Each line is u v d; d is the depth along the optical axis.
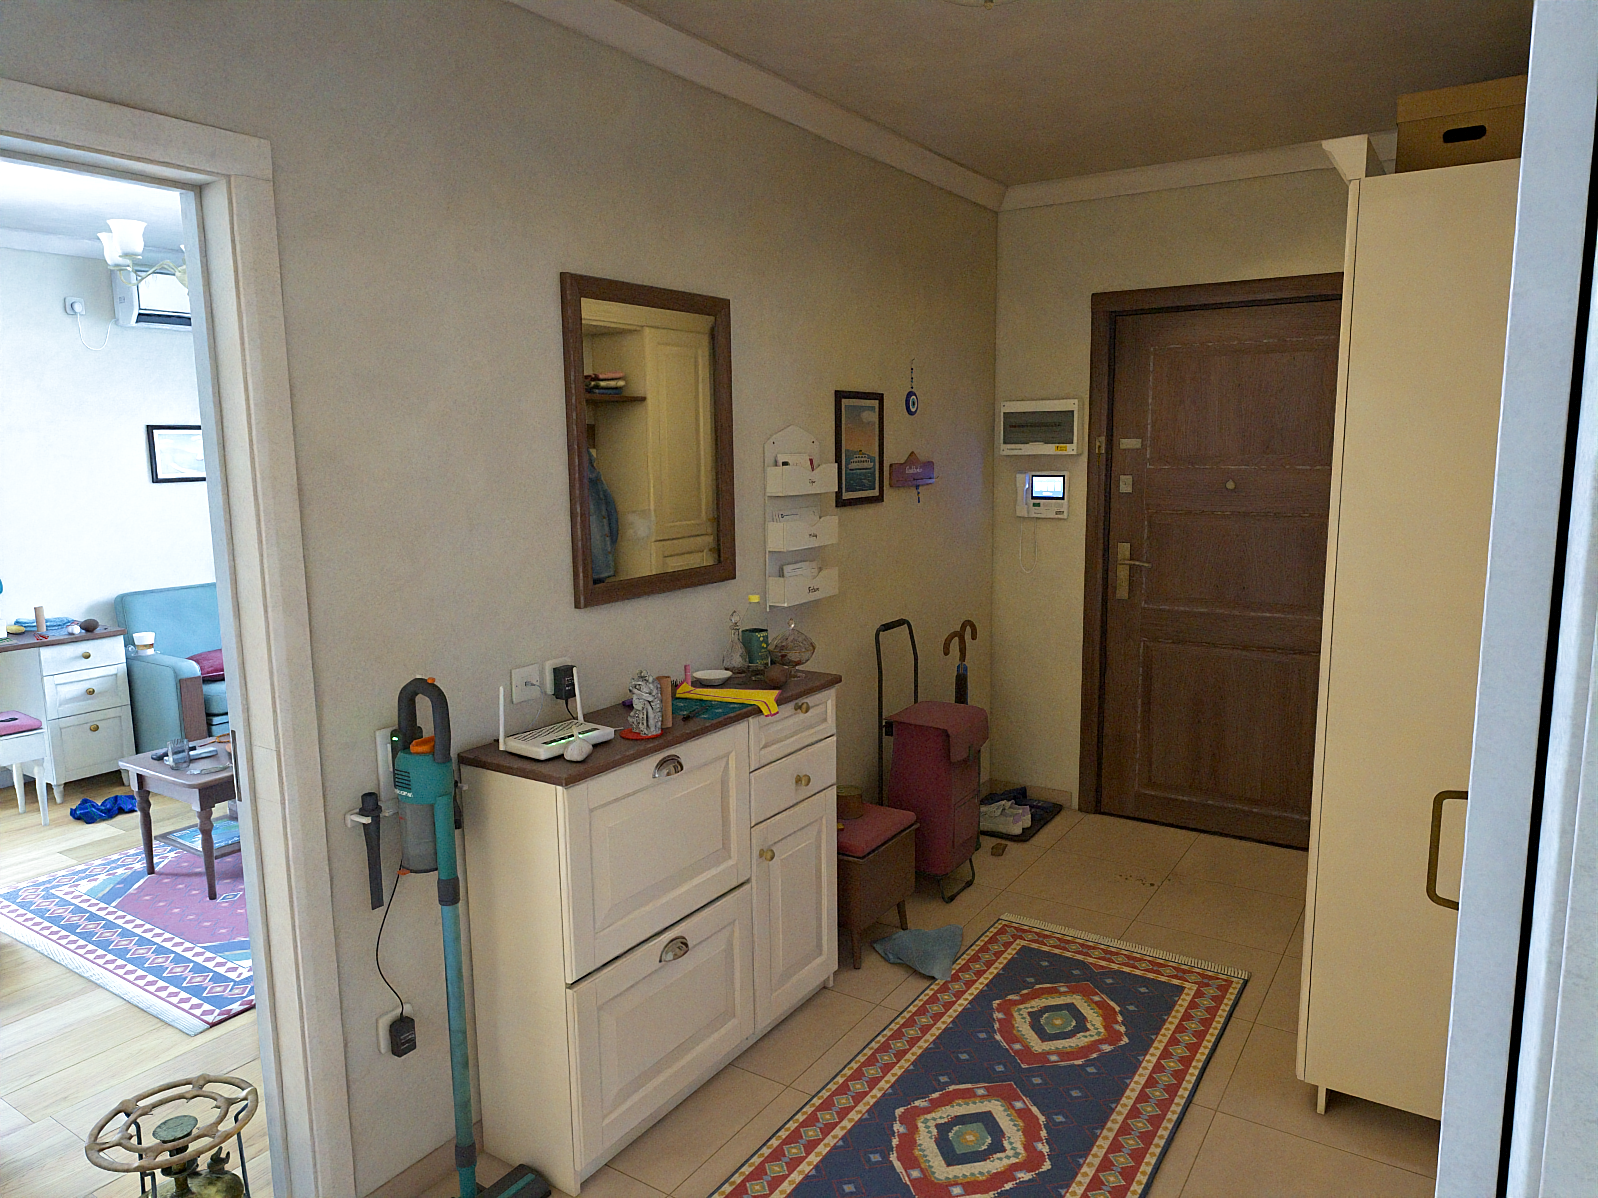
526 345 2.396
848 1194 2.280
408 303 2.134
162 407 5.610
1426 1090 2.408
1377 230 2.242
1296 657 4.077
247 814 2.026
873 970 3.255
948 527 4.293
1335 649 2.391
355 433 2.057
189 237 1.878
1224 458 4.123
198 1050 2.870
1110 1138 2.451
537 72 2.367
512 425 2.379
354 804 2.112
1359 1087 2.485
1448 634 2.268
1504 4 2.565
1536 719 0.704
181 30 1.742
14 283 5.020
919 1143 2.442
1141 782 4.469
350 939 2.126
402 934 2.229
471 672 2.332
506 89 2.300
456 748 2.312
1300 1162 2.374
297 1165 2.120
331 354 2.003
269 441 1.900
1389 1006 2.427
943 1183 2.310
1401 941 2.396
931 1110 2.561
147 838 4.009
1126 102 3.283
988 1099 2.600
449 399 2.233
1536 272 0.673
